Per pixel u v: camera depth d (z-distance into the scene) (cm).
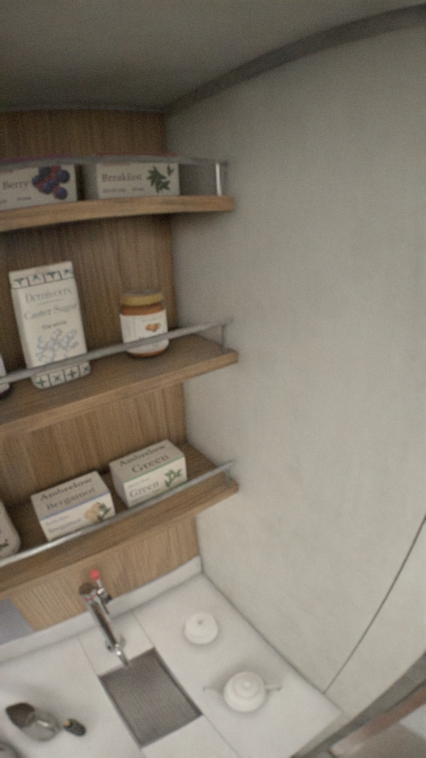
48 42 26.1
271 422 55.4
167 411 76.9
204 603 91.4
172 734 54.8
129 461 64.8
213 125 47.0
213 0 22.2
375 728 64.1
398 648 40.6
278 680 67.2
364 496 42.4
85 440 67.2
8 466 59.0
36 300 43.0
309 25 26.1
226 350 56.5
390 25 21.2
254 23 26.6
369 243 33.5
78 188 52.3
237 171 46.2
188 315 68.1
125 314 53.8
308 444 49.4
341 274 37.6
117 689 67.4
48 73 33.8
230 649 77.0
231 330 57.9
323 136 33.3
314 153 35.1
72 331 47.4
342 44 26.5
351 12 22.1
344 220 35.1
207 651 76.8
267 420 56.1
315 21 25.1
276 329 49.1
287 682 66.3
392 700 42.0
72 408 43.4
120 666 72.3
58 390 46.6
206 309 62.4
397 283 32.1
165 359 55.1
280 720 56.7
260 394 56.0
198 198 44.6
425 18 18.2
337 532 48.2
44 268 44.2
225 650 76.8
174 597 93.7
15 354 54.7
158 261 65.0
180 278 67.0
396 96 24.9
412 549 37.0
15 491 61.1
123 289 62.8
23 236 49.9
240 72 38.6
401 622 39.7
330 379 43.1
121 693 64.9
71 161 34.7
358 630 48.0
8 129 42.5
